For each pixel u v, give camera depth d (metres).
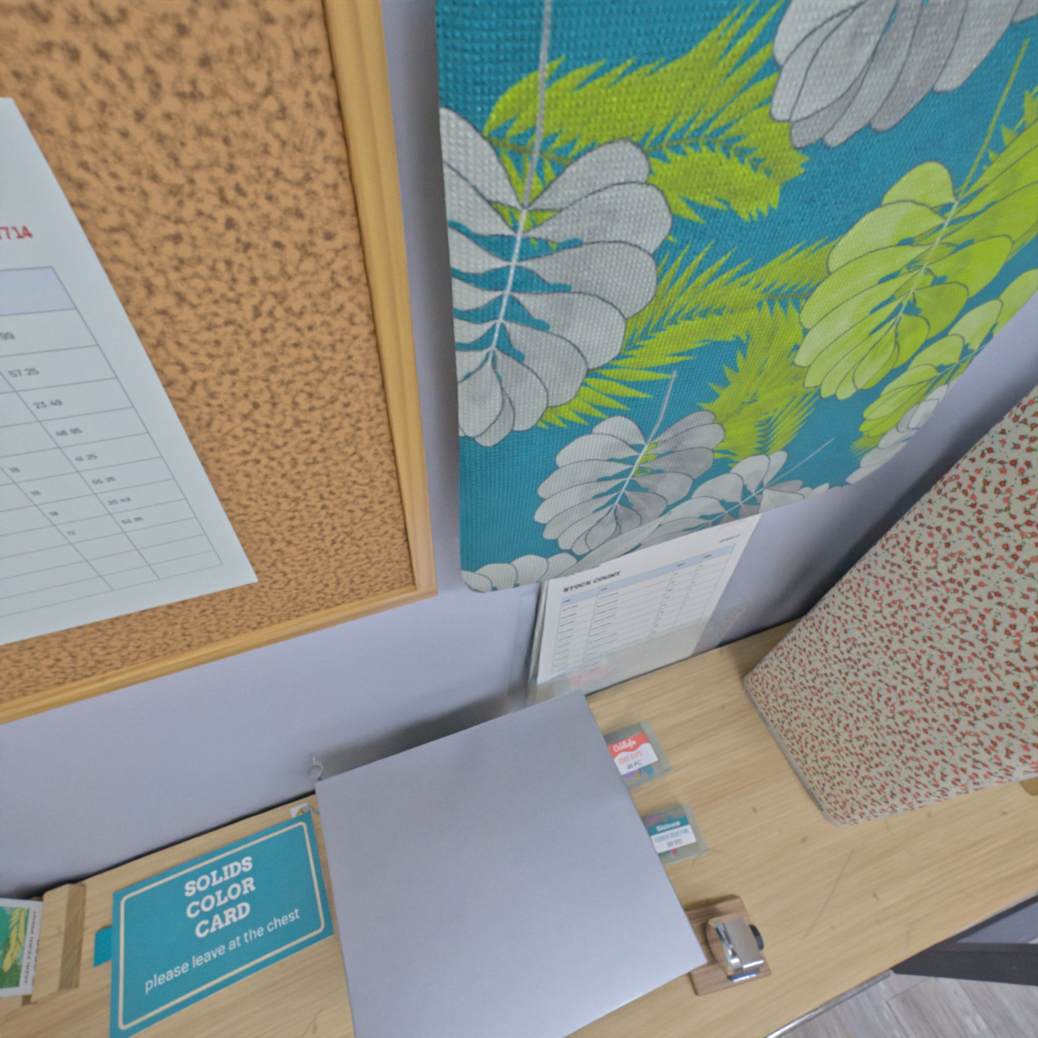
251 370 0.239
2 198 0.169
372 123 0.182
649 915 0.481
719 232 0.218
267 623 0.386
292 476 0.292
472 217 0.188
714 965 0.617
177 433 0.248
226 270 0.205
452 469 0.348
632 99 0.173
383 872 0.491
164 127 0.170
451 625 0.508
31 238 0.179
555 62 0.161
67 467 0.242
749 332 0.265
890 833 0.714
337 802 0.522
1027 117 0.230
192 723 0.480
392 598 0.407
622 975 0.457
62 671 0.348
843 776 0.665
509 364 0.238
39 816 0.512
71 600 0.303
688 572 0.567
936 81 0.203
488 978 0.452
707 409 0.299
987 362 0.483
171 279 0.202
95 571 0.293
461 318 0.219
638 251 0.213
